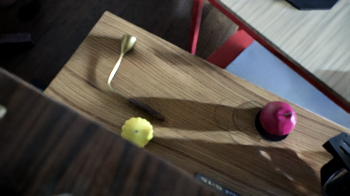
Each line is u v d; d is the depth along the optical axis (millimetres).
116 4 1761
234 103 583
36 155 177
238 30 1539
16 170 174
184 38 1681
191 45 1096
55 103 189
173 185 171
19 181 172
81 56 618
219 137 558
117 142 180
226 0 769
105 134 182
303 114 576
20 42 1599
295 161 543
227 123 568
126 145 180
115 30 642
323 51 716
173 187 171
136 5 1760
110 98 585
